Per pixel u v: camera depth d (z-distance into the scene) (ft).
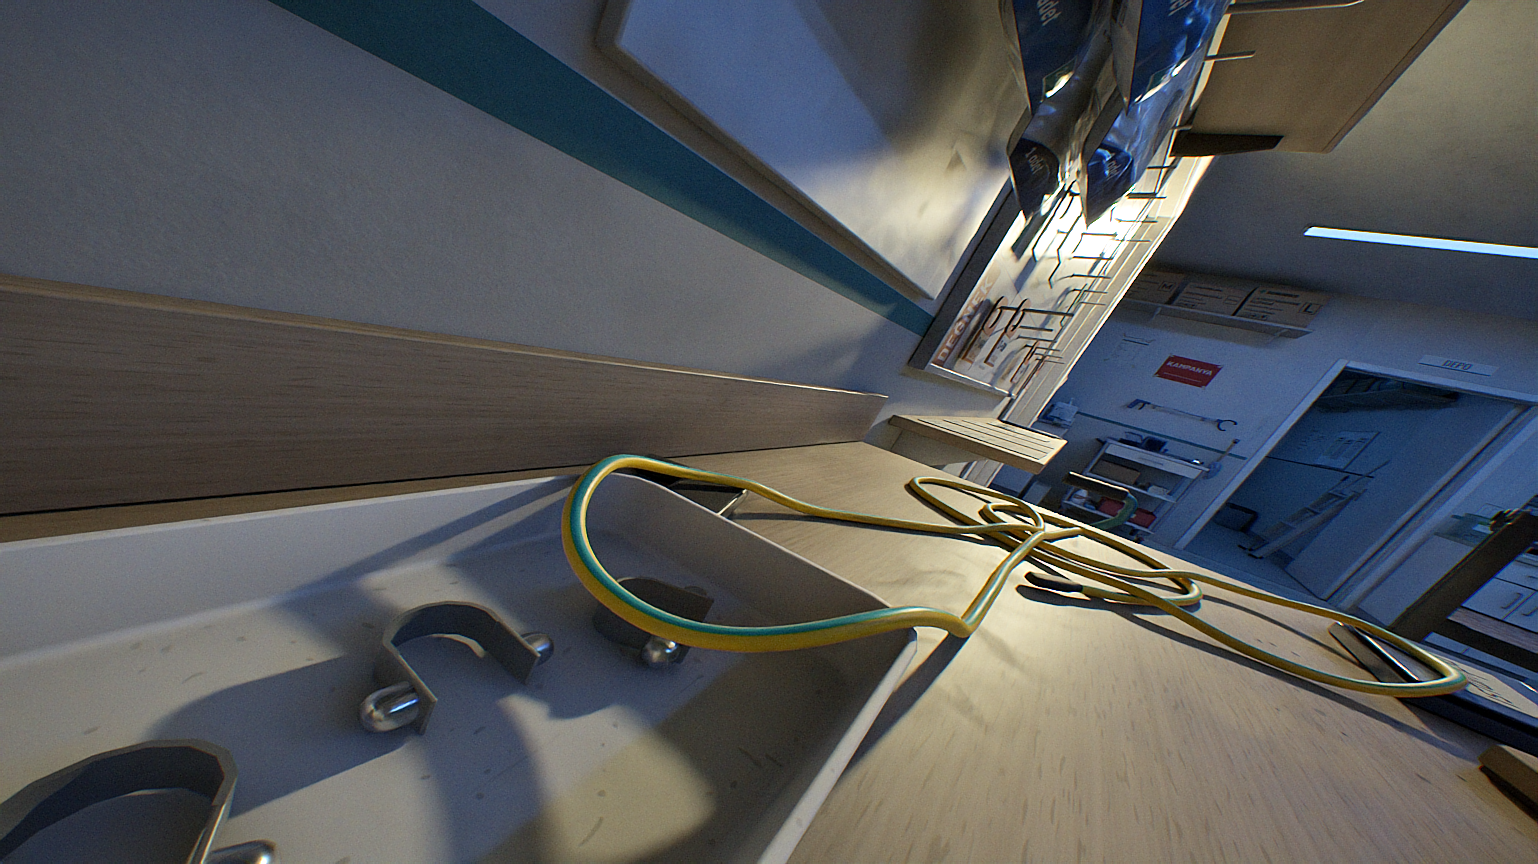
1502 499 10.337
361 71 0.427
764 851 0.212
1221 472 12.597
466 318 0.604
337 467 0.534
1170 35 0.777
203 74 0.369
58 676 0.271
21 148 0.332
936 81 0.969
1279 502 19.070
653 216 0.719
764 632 0.370
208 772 0.229
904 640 0.412
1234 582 1.270
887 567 0.750
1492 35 4.586
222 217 0.414
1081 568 0.934
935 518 1.086
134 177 0.371
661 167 0.686
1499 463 10.321
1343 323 11.450
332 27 0.402
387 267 0.518
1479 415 11.314
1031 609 0.745
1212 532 17.841
